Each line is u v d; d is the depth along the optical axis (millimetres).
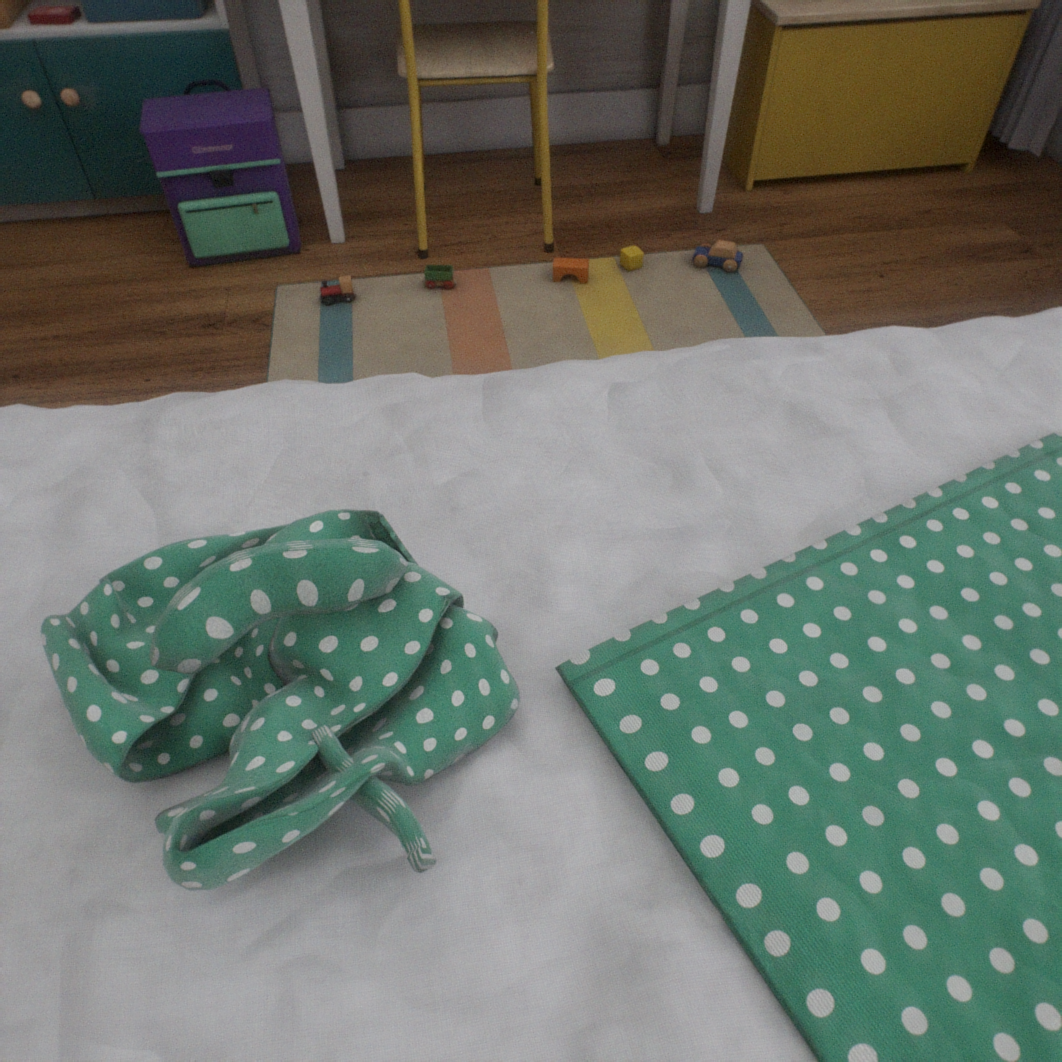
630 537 597
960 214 2149
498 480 628
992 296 1885
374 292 1911
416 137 1846
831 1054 365
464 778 461
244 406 685
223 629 429
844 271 1965
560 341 1772
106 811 453
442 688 455
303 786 420
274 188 1916
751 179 2223
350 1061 378
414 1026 389
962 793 444
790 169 2219
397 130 2366
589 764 473
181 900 424
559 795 457
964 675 495
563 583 564
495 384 710
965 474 610
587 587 566
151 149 1781
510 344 1766
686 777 453
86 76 1899
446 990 399
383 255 2035
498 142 2432
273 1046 379
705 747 464
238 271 1989
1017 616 524
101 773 471
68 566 573
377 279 1950
